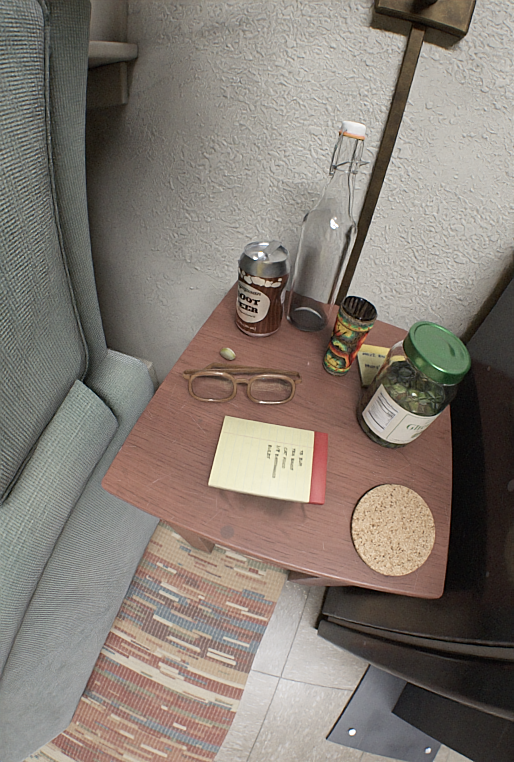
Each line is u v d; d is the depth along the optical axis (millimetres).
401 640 303
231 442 308
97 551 366
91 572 354
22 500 211
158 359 836
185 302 632
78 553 314
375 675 544
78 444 274
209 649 575
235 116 311
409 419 278
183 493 279
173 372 365
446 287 416
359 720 461
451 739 269
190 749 388
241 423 323
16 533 198
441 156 273
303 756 400
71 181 211
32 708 194
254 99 286
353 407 364
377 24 166
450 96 208
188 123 330
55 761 270
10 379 182
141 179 422
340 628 489
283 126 310
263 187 392
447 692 167
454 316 448
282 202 404
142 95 297
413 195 330
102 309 740
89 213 501
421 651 243
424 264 403
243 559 736
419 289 438
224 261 521
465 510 302
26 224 153
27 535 208
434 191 314
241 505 279
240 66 249
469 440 350
